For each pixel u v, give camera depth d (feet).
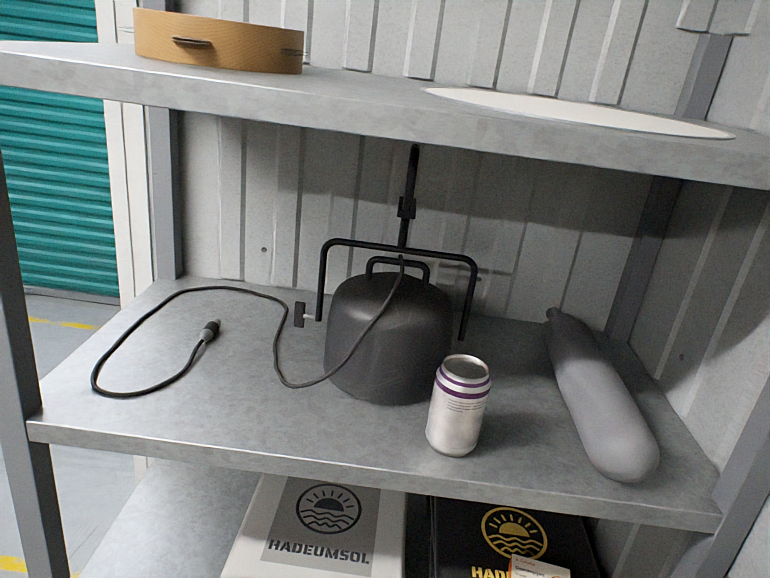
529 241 3.253
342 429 2.260
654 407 2.710
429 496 3.576
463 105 1.781
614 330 3.322
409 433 2.290
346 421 2.311
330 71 2.631
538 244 3.258
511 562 2.800
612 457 2.087
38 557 2.366
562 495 2.080
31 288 11.418
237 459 2.094
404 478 2.088
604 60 2.823
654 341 3.039
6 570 5.929
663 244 3.094
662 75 2.856
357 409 2.395
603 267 3.298
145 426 2.129
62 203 10.680
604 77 2.854
